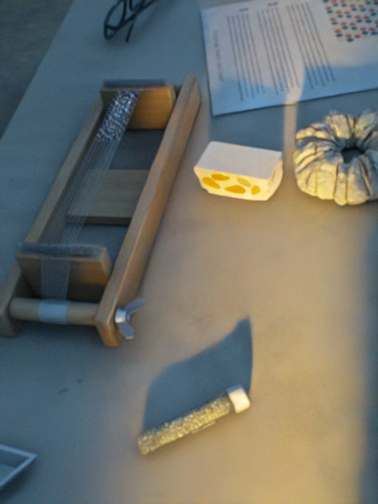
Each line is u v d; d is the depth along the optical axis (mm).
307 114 632
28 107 728
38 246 489
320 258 507
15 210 611
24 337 506
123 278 488
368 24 717
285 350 457
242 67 703
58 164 648
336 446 404
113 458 424
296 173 558
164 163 571
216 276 514
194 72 717
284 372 445
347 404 421
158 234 556
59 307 483
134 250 507
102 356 481
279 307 483
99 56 777
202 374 455
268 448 410
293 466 400
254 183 550
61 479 421
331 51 694
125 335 463
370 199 534
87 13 858
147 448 414
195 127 649
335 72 667
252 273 509
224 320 483
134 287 509
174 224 561
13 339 506
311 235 525
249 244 530
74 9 872
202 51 744
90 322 477
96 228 575
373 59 671
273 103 650
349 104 631
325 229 527
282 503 386
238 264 518
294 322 471
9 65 2327
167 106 628
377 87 638
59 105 720
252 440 416
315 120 624
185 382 453
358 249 507
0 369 489
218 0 819
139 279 519
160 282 520
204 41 754
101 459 425
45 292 522
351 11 741
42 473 426
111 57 770
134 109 640
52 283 486
